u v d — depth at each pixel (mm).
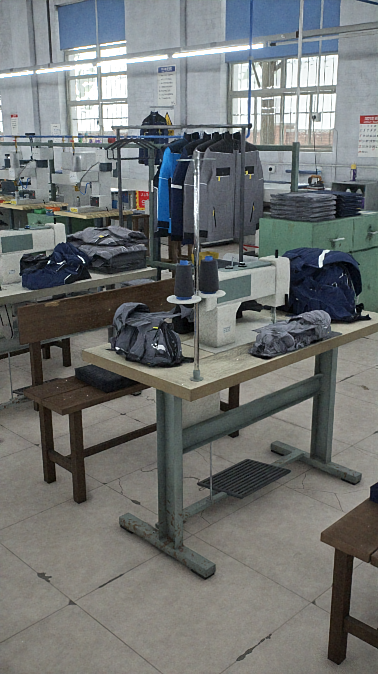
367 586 2326
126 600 2260
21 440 3441
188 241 5010
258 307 2813
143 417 3716
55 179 7227
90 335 5229
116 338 2394
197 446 2482
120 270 3760
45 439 2950
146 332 2272
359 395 4019
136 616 2185
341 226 4675
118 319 2325
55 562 2461
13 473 3107
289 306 2878
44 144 7248
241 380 2206
